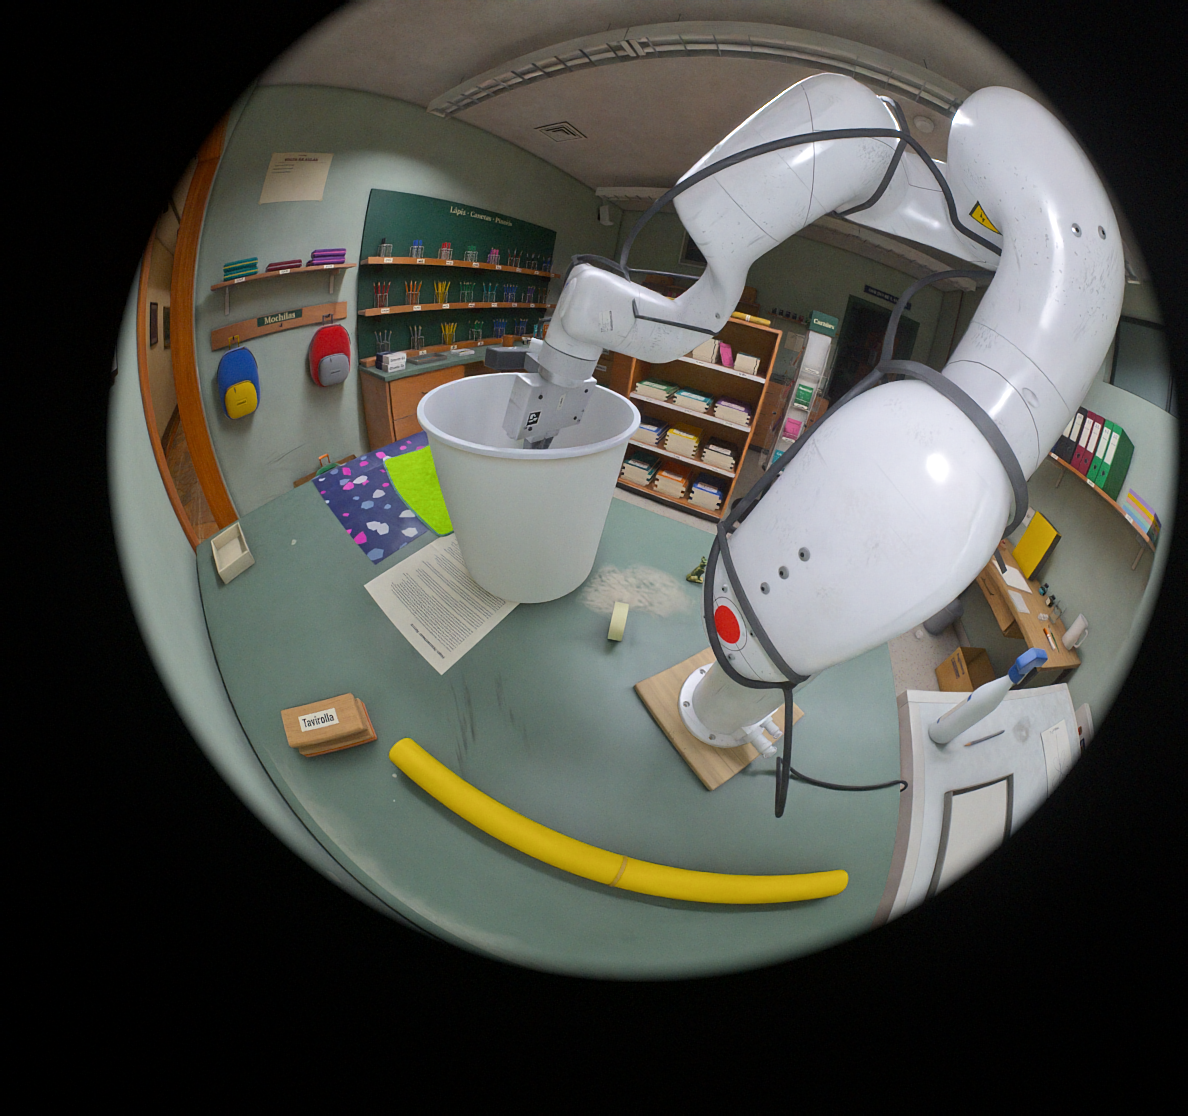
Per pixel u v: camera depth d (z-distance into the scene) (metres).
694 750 0.260
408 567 0.418
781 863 0.110
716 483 2.337
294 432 1.159
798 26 0.327
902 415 0.085
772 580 0.130
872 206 0.149
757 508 0.156
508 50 0.605
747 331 2.015
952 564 0.066
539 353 0.379
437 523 0.524
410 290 1.654
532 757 0.230
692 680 0.343
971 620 1.238
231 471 0.740
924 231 0.146
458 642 0.337
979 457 0.063
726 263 0.198
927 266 1.791
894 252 1.892
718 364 1.908
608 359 4.167
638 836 0.160
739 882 0.086
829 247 2.978
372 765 0.139
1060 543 0.663
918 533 0.075
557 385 0.390
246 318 0.659
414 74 0.560
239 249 0.439
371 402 1.544
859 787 0.183
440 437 0.281
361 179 0.926
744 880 0.088
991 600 0.816
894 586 0.081
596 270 0.268
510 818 0.139
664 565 0.564
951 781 0.135
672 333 0.311
